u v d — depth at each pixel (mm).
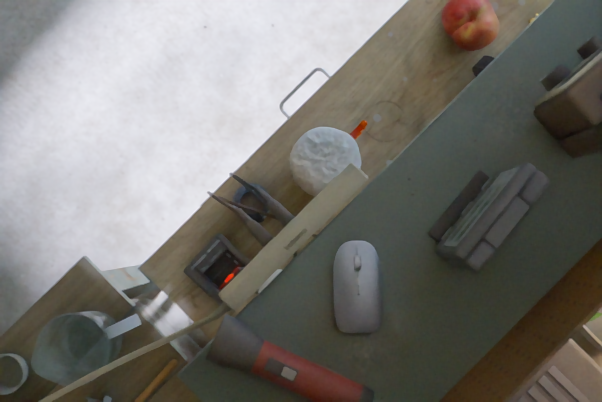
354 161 1400
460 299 1123
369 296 1101
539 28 1137
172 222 2417
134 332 1570
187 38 2436
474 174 1130
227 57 2434
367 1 2440
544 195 1129
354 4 2440
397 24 1550
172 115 2428
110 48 2435
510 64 1135
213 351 1066
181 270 1534
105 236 2415
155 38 2436
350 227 1127
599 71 980
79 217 2417
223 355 1066
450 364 1120
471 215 1032
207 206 1538
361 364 1120
